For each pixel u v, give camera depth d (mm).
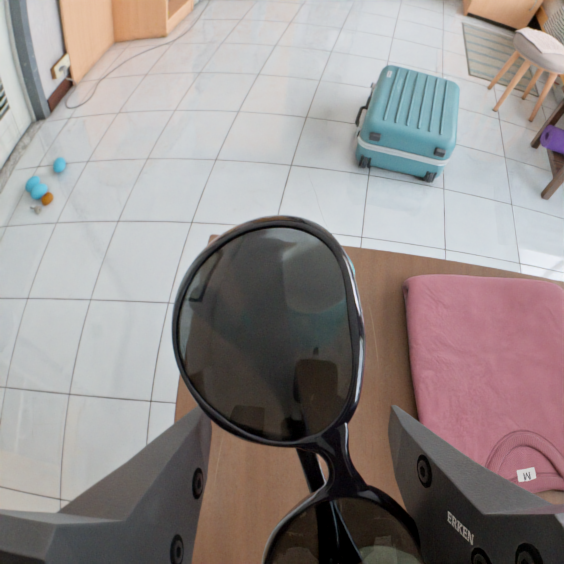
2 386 623
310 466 114
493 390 490
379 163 1386
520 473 475
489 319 517
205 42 1255
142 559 53
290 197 1244
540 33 1575
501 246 1559
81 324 817
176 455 73
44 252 773
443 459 97
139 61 1070
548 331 545
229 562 320
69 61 739
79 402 770
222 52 1283
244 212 1156
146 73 1079
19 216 719
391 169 1424
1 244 666
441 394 457
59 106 834
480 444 463
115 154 963
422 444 103
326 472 391
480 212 1571
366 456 414
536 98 2063
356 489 99
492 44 2125
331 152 1368
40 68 584
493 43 2135
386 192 1415
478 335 503
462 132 1693
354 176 1378
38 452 660
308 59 1473
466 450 451
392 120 1255
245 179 1186
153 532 59
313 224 104
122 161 974
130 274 929
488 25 2227
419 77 1395
